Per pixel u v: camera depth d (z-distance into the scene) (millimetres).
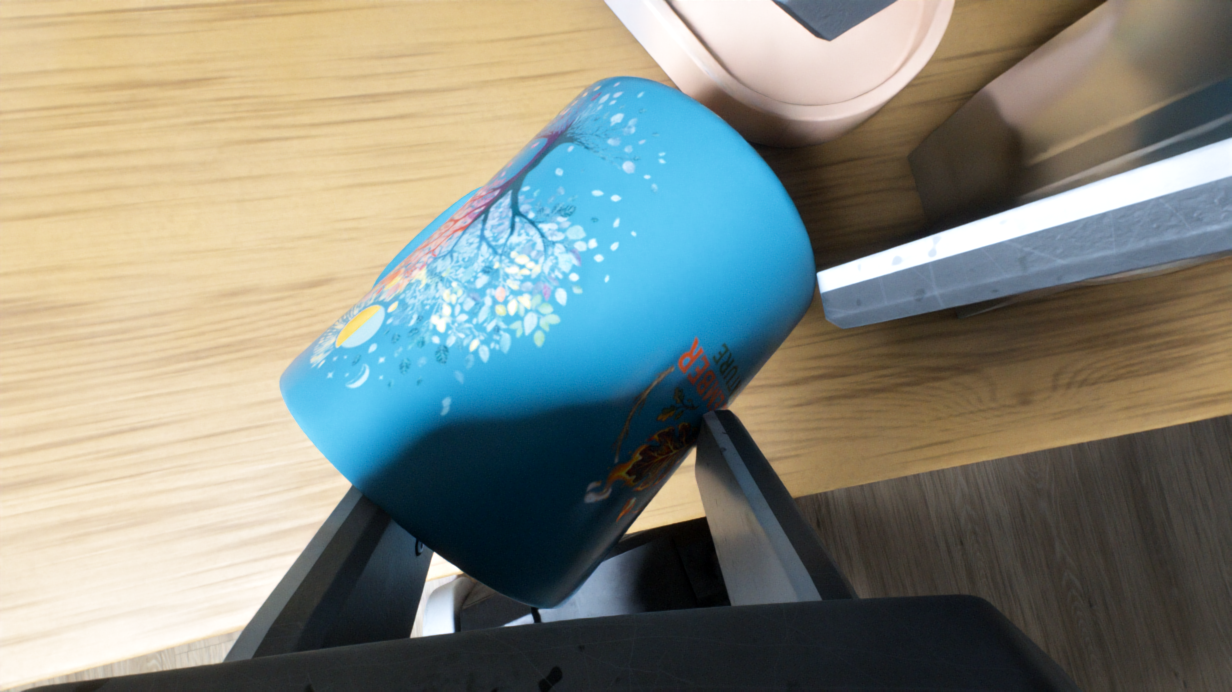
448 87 220
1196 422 1072
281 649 60
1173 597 1047
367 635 74
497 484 87
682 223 96
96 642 198
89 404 202
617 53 227
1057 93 166
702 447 113
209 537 202
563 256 93
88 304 204
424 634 760
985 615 50
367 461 84
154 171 208
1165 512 1056
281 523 205
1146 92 147
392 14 219
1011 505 1032
